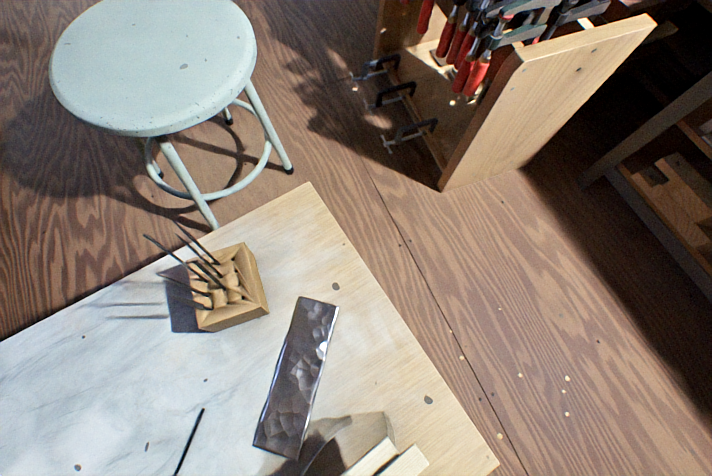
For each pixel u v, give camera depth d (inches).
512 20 23.73
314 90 46.60
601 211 39.59
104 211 39.46
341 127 44.19
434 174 41.48
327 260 18.55
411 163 42.08
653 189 32.99
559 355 33.51
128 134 22.79
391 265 37.02
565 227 38.80
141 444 15.21
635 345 33.89
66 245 37.83
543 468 29.91
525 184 40.96
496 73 26.19
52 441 15.25
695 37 39.78
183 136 43.58
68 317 17.35
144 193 40.38
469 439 15.32
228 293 15.65
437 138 40.22
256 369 16.42
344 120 44.63
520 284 36.24
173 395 15.98
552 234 38.47
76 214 39.30
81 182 40.94
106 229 38.58
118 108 22.60
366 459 12.29
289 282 18.07
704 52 38.84
